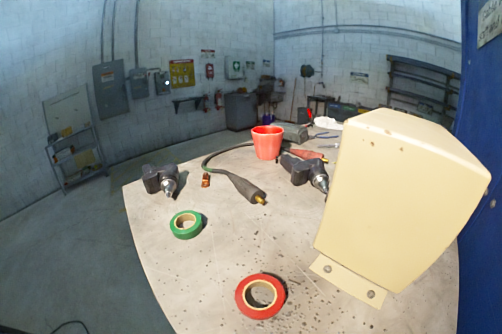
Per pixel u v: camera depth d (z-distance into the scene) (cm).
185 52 267.1
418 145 10.7
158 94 256.7
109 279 79.4
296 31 342.5
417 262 12.5
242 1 283.2
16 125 73.2
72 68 129.9
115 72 182.8
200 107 340.8
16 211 85.6
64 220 116.4
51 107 122.5
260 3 314.5
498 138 12.5
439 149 9.3
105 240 110.7
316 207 35.0
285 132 68.1
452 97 158.7
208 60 307.4
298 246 26.4
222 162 54.7
